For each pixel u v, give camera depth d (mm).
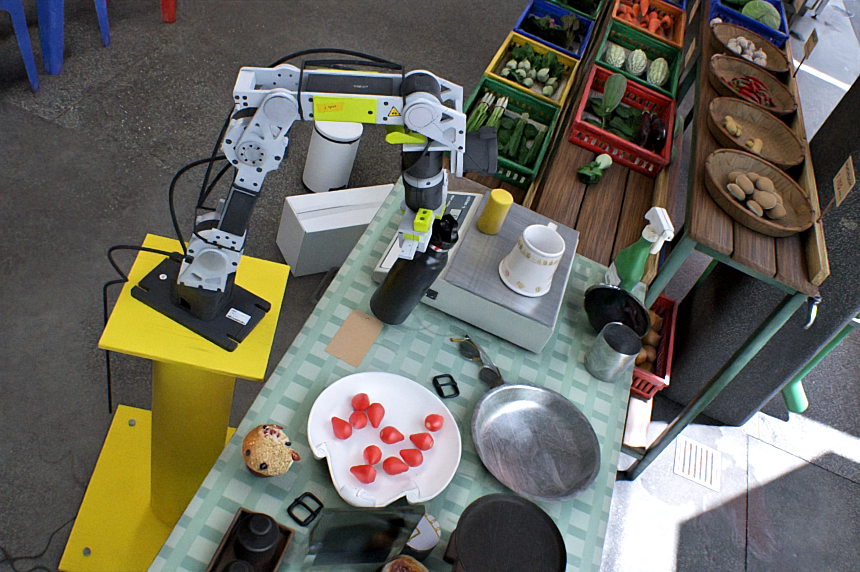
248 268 1372
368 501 1039
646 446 2366
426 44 3779
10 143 2473
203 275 1189
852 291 2059
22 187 2355
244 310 1290
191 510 1015
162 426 1456
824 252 1660
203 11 3404
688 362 2431
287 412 1169
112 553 1664
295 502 1061
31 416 1842
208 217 1173
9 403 1847
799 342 2227
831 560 2254
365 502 1038
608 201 1985
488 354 1375
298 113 966
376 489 1109
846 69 5553
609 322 1469
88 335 2056
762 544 2224
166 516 1720
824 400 2774
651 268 1761
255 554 951
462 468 1190
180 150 2695
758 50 2548
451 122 991
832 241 1983
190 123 2817
